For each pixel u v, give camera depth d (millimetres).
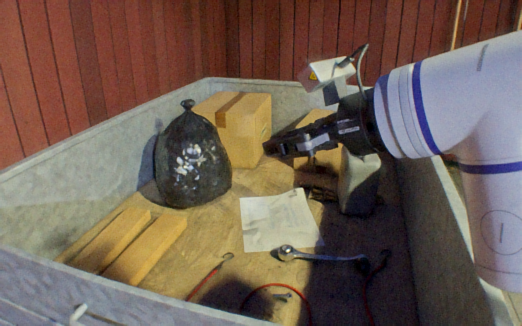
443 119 279
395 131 311
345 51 2554
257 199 1260
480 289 428
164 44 1899
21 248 808
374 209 1152
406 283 858
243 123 1417
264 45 2702
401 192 1282
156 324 440
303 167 1484
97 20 1361
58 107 1230
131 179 1271
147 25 1712
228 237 1047
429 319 664
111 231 998
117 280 809
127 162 1236
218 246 1005
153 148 1398
